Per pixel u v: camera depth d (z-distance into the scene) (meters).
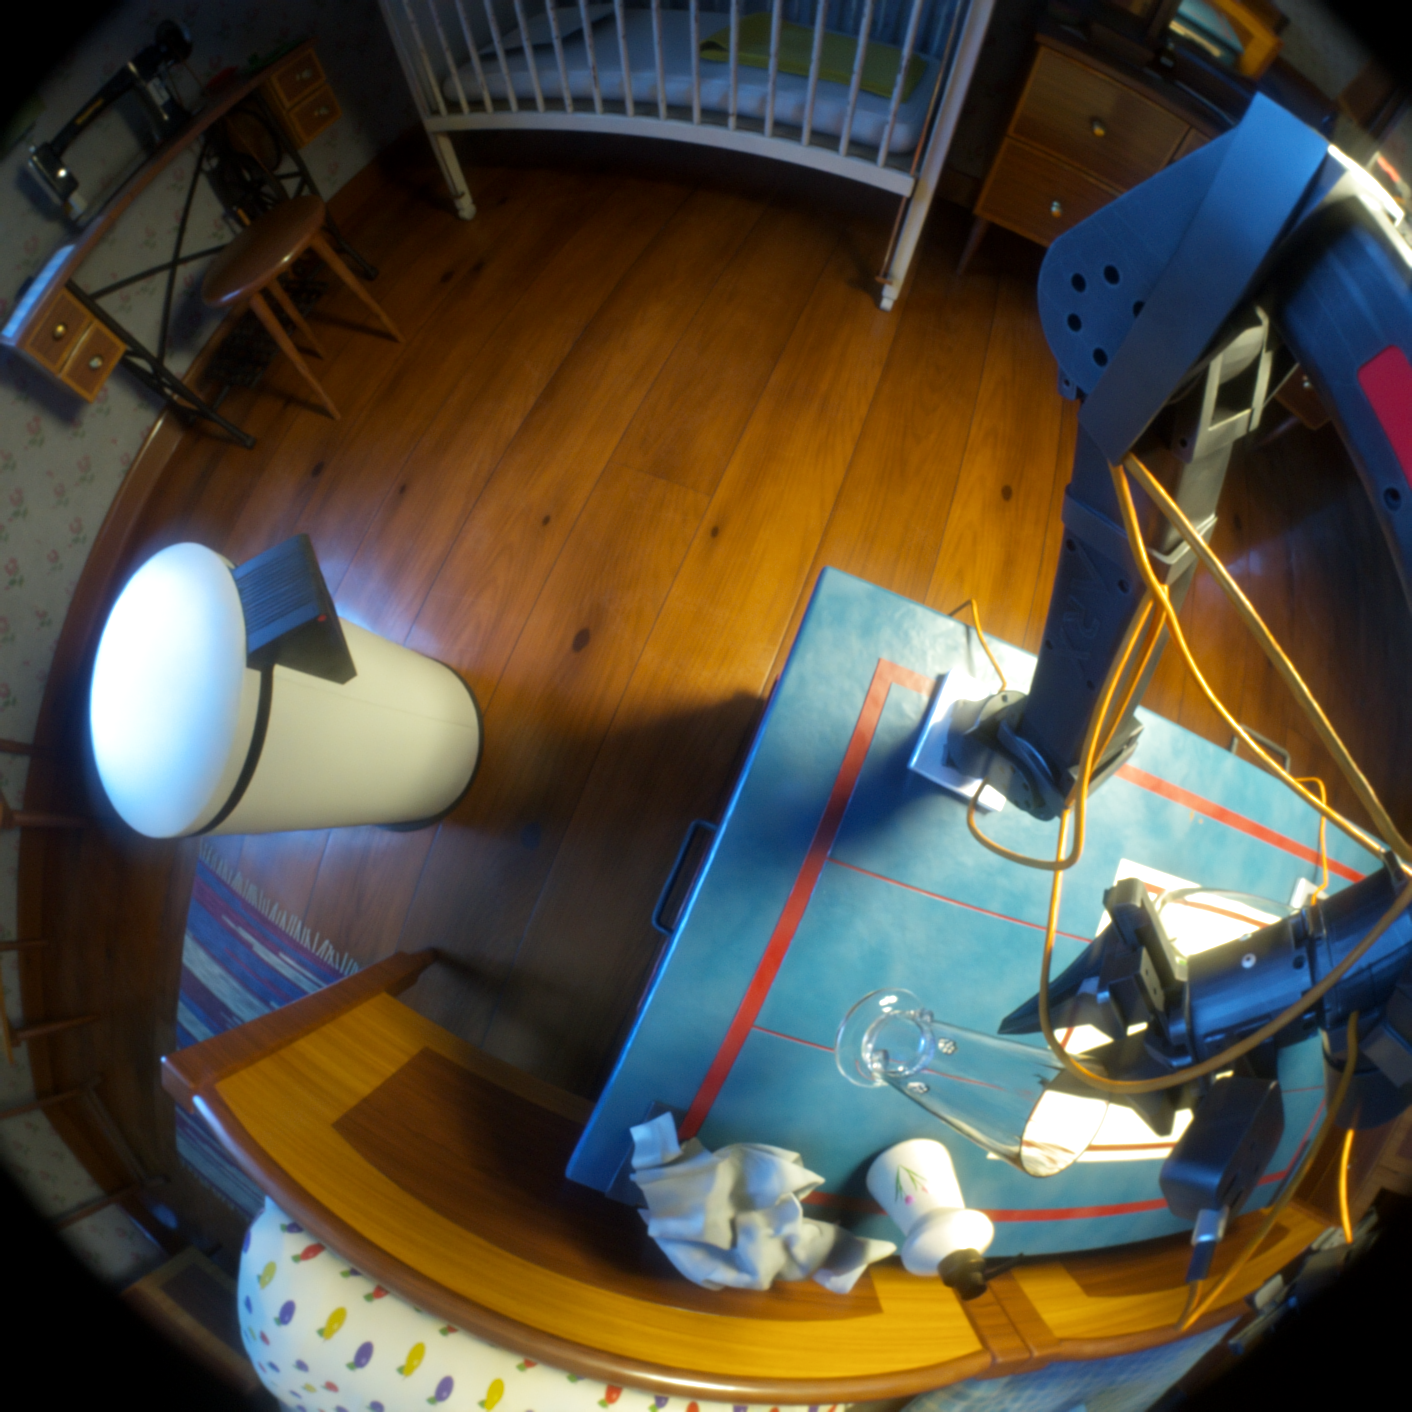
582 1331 0.232
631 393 1.128
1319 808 0.151
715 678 0.998
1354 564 1.084
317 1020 0.498
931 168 0.776
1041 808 0.302
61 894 0.828
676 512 1.066
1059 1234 0.310
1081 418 0.148
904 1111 0.359
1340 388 0.072
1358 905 0.104
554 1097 0.612
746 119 0.838
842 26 0.890
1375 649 1.021
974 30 0.472
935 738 0.417
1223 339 0.091
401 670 0.732
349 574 1.040
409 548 1.051
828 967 0.391
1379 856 0.118
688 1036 0.380
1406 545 0.067
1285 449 1.163
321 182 1.151
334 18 0.709
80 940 0.803
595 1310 0.263
